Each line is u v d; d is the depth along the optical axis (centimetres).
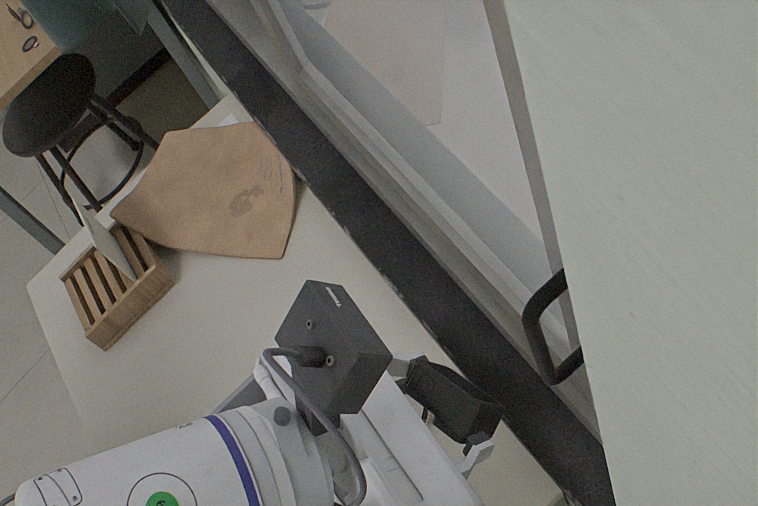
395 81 47.7
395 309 94.2
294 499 46.6
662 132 13.8
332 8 48.0
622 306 23.0
